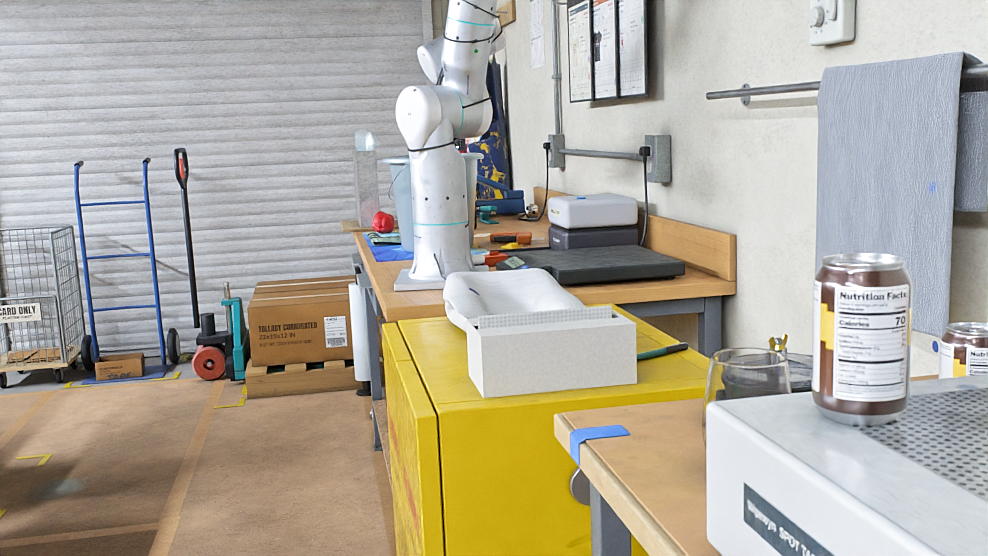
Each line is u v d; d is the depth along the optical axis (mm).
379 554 2759
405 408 1328
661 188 2369
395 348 1556
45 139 5133
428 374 1368
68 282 5253
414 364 1476
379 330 4608
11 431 4094
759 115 1822
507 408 1203
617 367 1267
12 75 5058
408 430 1303
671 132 2276
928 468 568
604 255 2151
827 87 1405
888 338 631
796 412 686
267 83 5316
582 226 2379
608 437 1034
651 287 1943
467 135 2098
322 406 4272
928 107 1180
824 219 1440
